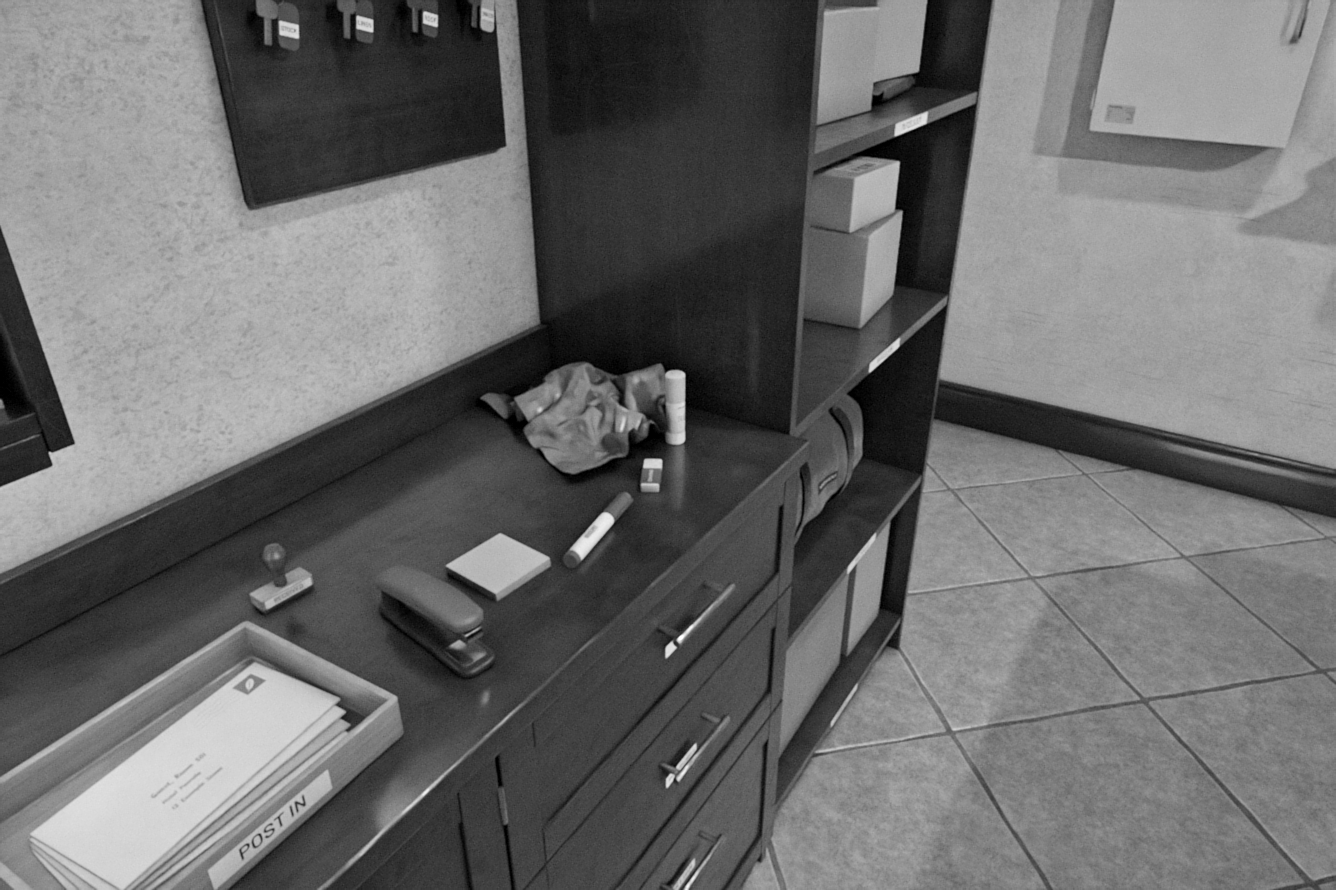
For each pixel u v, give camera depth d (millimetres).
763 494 1121
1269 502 2698
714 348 1241
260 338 1004
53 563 860
